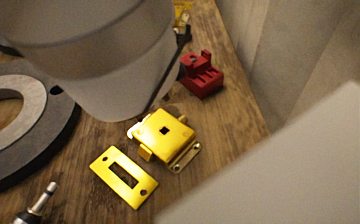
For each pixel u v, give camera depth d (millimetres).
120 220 189
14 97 283
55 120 239
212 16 398
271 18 249
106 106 131
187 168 217
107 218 190
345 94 65
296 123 59
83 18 77
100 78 99
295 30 230
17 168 205
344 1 182
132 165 219
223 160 221
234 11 469
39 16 73
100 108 133
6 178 202
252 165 52
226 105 266
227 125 247
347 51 186
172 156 211
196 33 365
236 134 240
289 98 275
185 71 255
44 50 85
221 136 239
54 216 193
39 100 256
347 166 51
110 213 193
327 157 53
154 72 131
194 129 245
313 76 233
